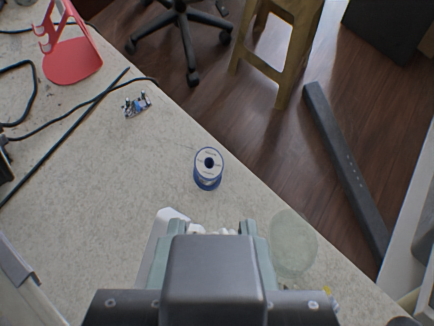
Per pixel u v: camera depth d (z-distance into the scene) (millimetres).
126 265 569
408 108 1886
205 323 98
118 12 1870
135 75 736
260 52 1900
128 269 567
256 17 1890
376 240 1452
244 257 116
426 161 1377
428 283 640
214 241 125
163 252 183
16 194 592
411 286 1146
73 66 716
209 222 622
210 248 121
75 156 637
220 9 1502
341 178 1597
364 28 2009
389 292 1126
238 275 108
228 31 1824
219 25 1801
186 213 622
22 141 635
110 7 1877
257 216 640
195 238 126
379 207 1595
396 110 1866
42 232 572
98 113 683
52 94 686
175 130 693
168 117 703
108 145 657
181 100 1685
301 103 1789
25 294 529
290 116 1743
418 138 1806
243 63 1847
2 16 750
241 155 1604
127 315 127
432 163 1378
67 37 752
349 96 1859
